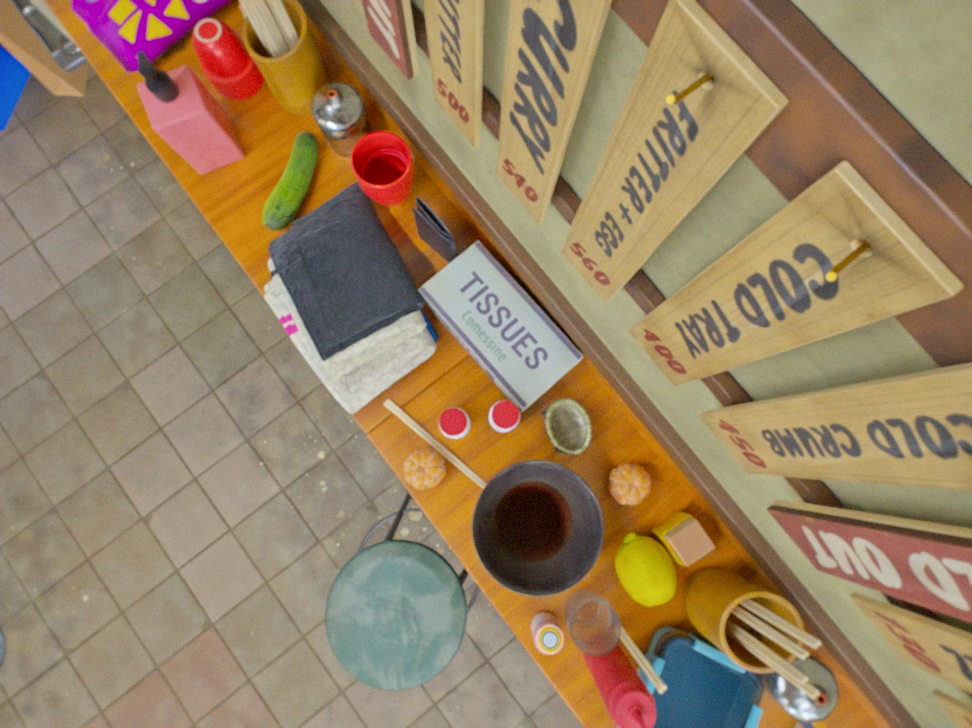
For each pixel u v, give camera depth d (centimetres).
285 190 80.3
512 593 76.1
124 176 183.5
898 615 42.7
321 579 164.2
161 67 88.2
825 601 64.2
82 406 171.9
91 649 161.1
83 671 160.2
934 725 60.6
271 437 170.5
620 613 75.7
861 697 71.4
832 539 41.9
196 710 158.6
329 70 88.1
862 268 24.2
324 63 83.2
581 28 29.5
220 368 173.7
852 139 21.5
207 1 85.6
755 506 63.2
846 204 22.8
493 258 77.2
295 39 76.3
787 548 63.3
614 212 39.3
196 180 85.3
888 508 39.8
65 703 158.9
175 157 85.8
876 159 21.2
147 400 172.2
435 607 106.2
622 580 72.0
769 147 25.2
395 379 77.9
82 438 170.3
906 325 25.3
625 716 58.0
